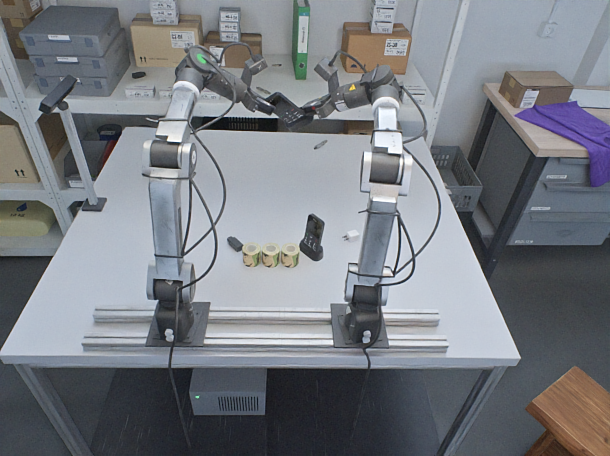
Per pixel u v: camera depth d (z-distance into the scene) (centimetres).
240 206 146.9
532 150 195.6
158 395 166.0
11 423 178.5
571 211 219.2
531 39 240.6
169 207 88.4
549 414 153.0
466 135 276.5
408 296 121.7
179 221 91.7
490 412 192.5
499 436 184.9
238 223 140.5
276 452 153.1
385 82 99.3
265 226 140.1
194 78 97.7
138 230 135.6
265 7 222.8
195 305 110.9
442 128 272.4
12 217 237.8
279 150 174.0
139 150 168.7
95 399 187.5
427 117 200.3
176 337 93.1
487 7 228.8
